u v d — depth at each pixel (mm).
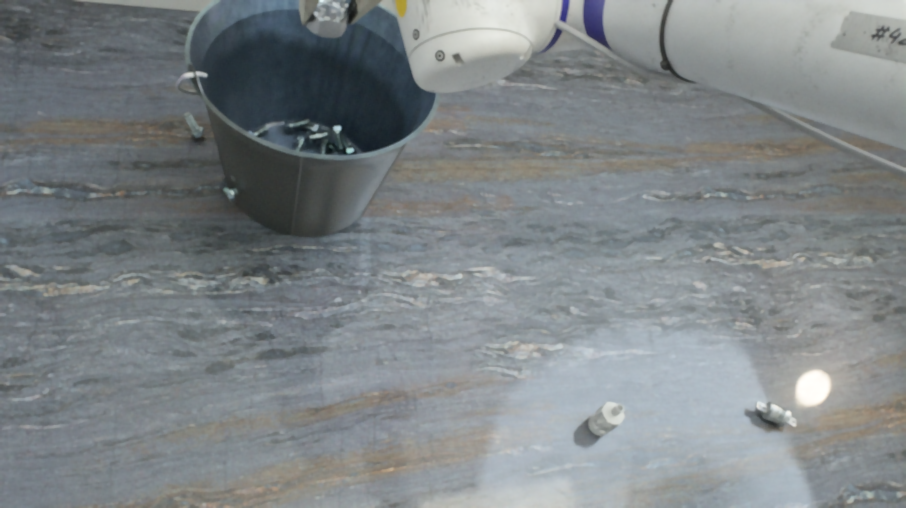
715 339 1144
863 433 1123
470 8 523
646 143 1364
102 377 846
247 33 977
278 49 1031
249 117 1080
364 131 1121
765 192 1384
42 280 890
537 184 1223
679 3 487
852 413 1139
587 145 1314
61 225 937
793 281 1269
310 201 932
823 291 1276
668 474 987
